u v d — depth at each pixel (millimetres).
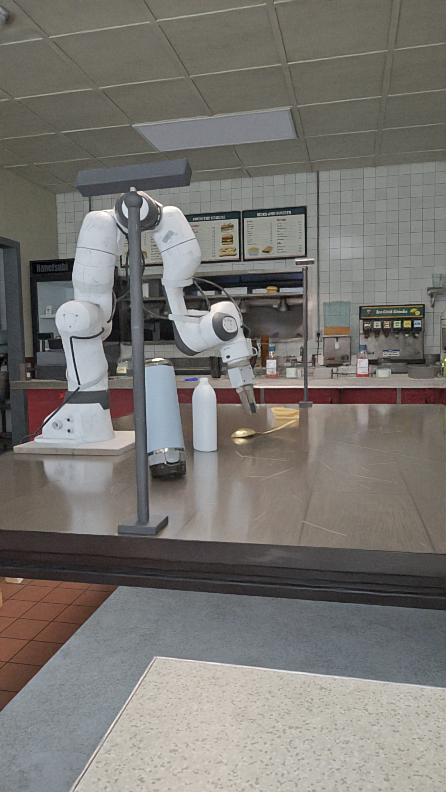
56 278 5374
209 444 1456
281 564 768
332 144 4725
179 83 3588
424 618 1780
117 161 5053
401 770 458
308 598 774
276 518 883
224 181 5654
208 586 803
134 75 3473
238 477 1167
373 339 5255
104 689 1439
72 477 1195
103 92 3685
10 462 1369
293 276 8496
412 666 1516
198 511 929
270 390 3477
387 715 527
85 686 1453
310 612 1834
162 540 801
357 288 5460
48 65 3332
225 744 492
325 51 3231
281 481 1126
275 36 3050
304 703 547
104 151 4792
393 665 1523
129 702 553
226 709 540
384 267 5389
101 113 4021
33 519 902
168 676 596
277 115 4081
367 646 1621
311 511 917
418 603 743
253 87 3662
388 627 1728
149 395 1188
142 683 584
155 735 505
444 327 5101
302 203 5506
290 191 5521
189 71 3435
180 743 494
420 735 499
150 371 1198
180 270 1575
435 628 1717
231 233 5646
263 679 587
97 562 837
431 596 740
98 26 2940
